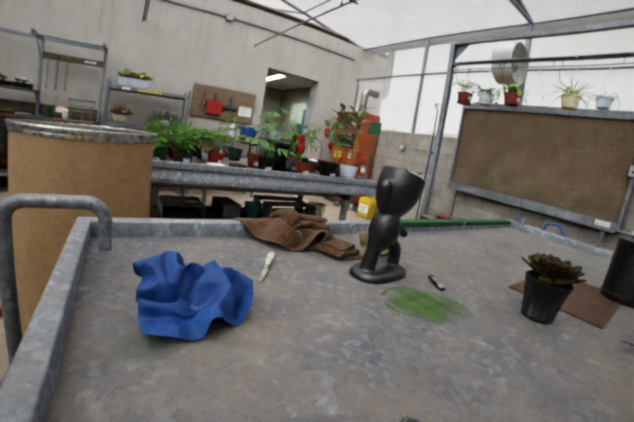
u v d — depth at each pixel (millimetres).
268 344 362
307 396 288
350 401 289
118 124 3524
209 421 235
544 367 374
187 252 586
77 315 324
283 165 2200
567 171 2830
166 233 642
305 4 4814
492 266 827
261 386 290
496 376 349
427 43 4568
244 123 4955
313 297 504
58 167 876
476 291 629
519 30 3378
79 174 914
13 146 859
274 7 4794
